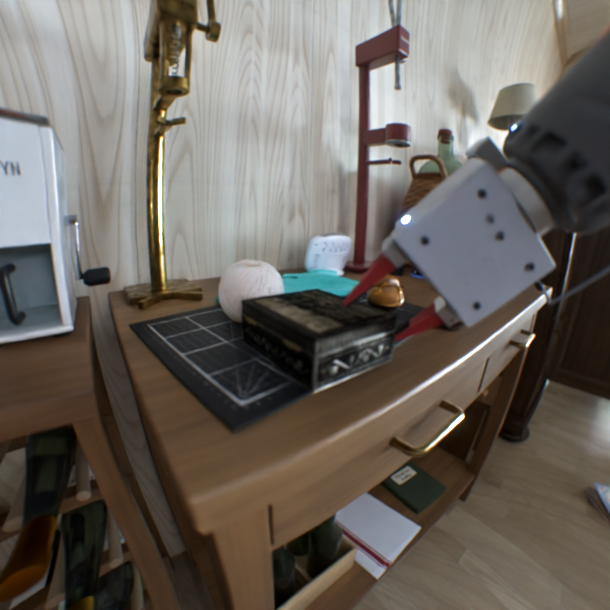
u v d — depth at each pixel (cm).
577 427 128.2
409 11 75.7
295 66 59.6
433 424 37.7
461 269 20.9
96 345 51.2
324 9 58.8
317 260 65.5
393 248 23.2
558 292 103.8
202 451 16.4
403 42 52.6
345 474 26.8
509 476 103.6
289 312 26.5
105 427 26.7
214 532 18.3
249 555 21.5
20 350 25.7
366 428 20.2
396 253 23.3
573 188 13.9
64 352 26.5
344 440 19.0
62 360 24.8
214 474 14.7
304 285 53.1
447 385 28.0
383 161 65.4
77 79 37.3
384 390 23.5
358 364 24.9
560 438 121.5
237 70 52.4
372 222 88.4
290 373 24.5
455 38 94.1
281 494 16.7
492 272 20.1
